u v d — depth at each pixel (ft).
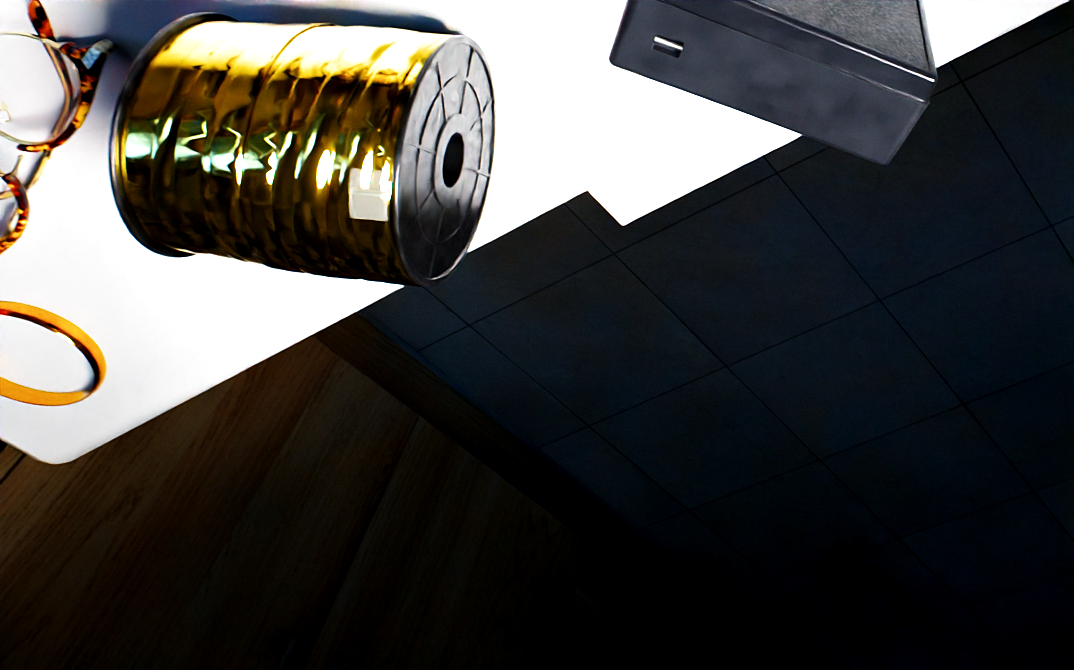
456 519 4.970
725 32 0.707
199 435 4.005
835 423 5.908
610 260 5.099
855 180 4.801
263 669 3.821
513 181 1.284
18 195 1.205
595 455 6.067
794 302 5.296
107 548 3.531
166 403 1.547
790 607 7.150
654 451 6.050
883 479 6.245
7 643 3.161
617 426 5.903
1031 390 5.746
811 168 4.754
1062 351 5.549
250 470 4.130
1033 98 4.524
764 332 5.432
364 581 4.367
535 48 1.165
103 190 1.285
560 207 4.883
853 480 6.248
